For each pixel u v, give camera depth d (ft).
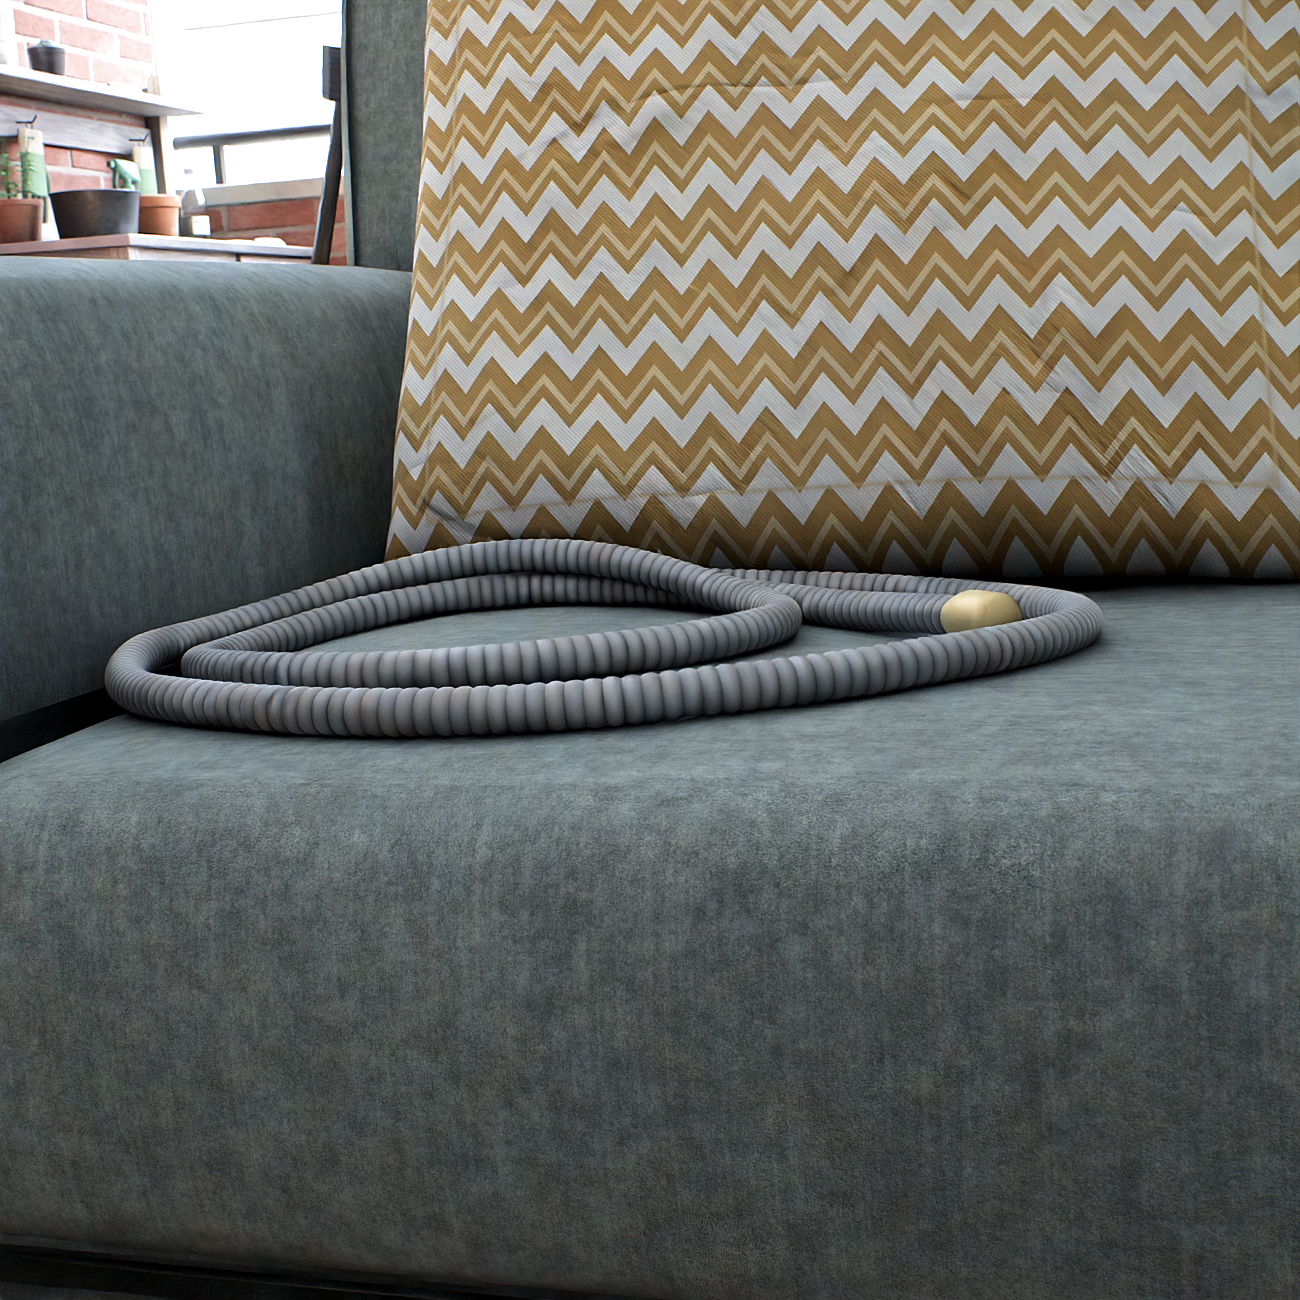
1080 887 1.449
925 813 1.507
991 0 2.666
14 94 14.628
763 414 2.689
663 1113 1.556
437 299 2.892
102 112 15.727
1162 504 2.584
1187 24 2.651
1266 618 2.360
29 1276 1.928
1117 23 2.648
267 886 1.650
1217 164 2.609
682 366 2.729
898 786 1.614
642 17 2.812
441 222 2.923
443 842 1.610
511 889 1.581
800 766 1.674
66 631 2.371
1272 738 1.646
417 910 1.605
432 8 3.055
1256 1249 1.443
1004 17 2.659
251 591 2.810
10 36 13.907
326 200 6.740
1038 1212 1.483
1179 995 1.425
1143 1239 1.465
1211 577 2.743
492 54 2.911
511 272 2.828
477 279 2.851
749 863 1.526
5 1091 1.765
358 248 4.064
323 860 1.638
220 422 2.761
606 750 1.762
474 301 2.843
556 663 2.010
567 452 2.759
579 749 1.773
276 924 1.646
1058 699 1.818
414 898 1.606
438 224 2.927
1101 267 2.565
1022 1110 1.469
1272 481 2.564
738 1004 1.523
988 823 1.488
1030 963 1.455
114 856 1.703
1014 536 2.646
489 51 2.917
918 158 2.620
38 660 2.318
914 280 2.611
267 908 1.649
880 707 1.826
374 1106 1.638
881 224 2.626
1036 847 1.468
